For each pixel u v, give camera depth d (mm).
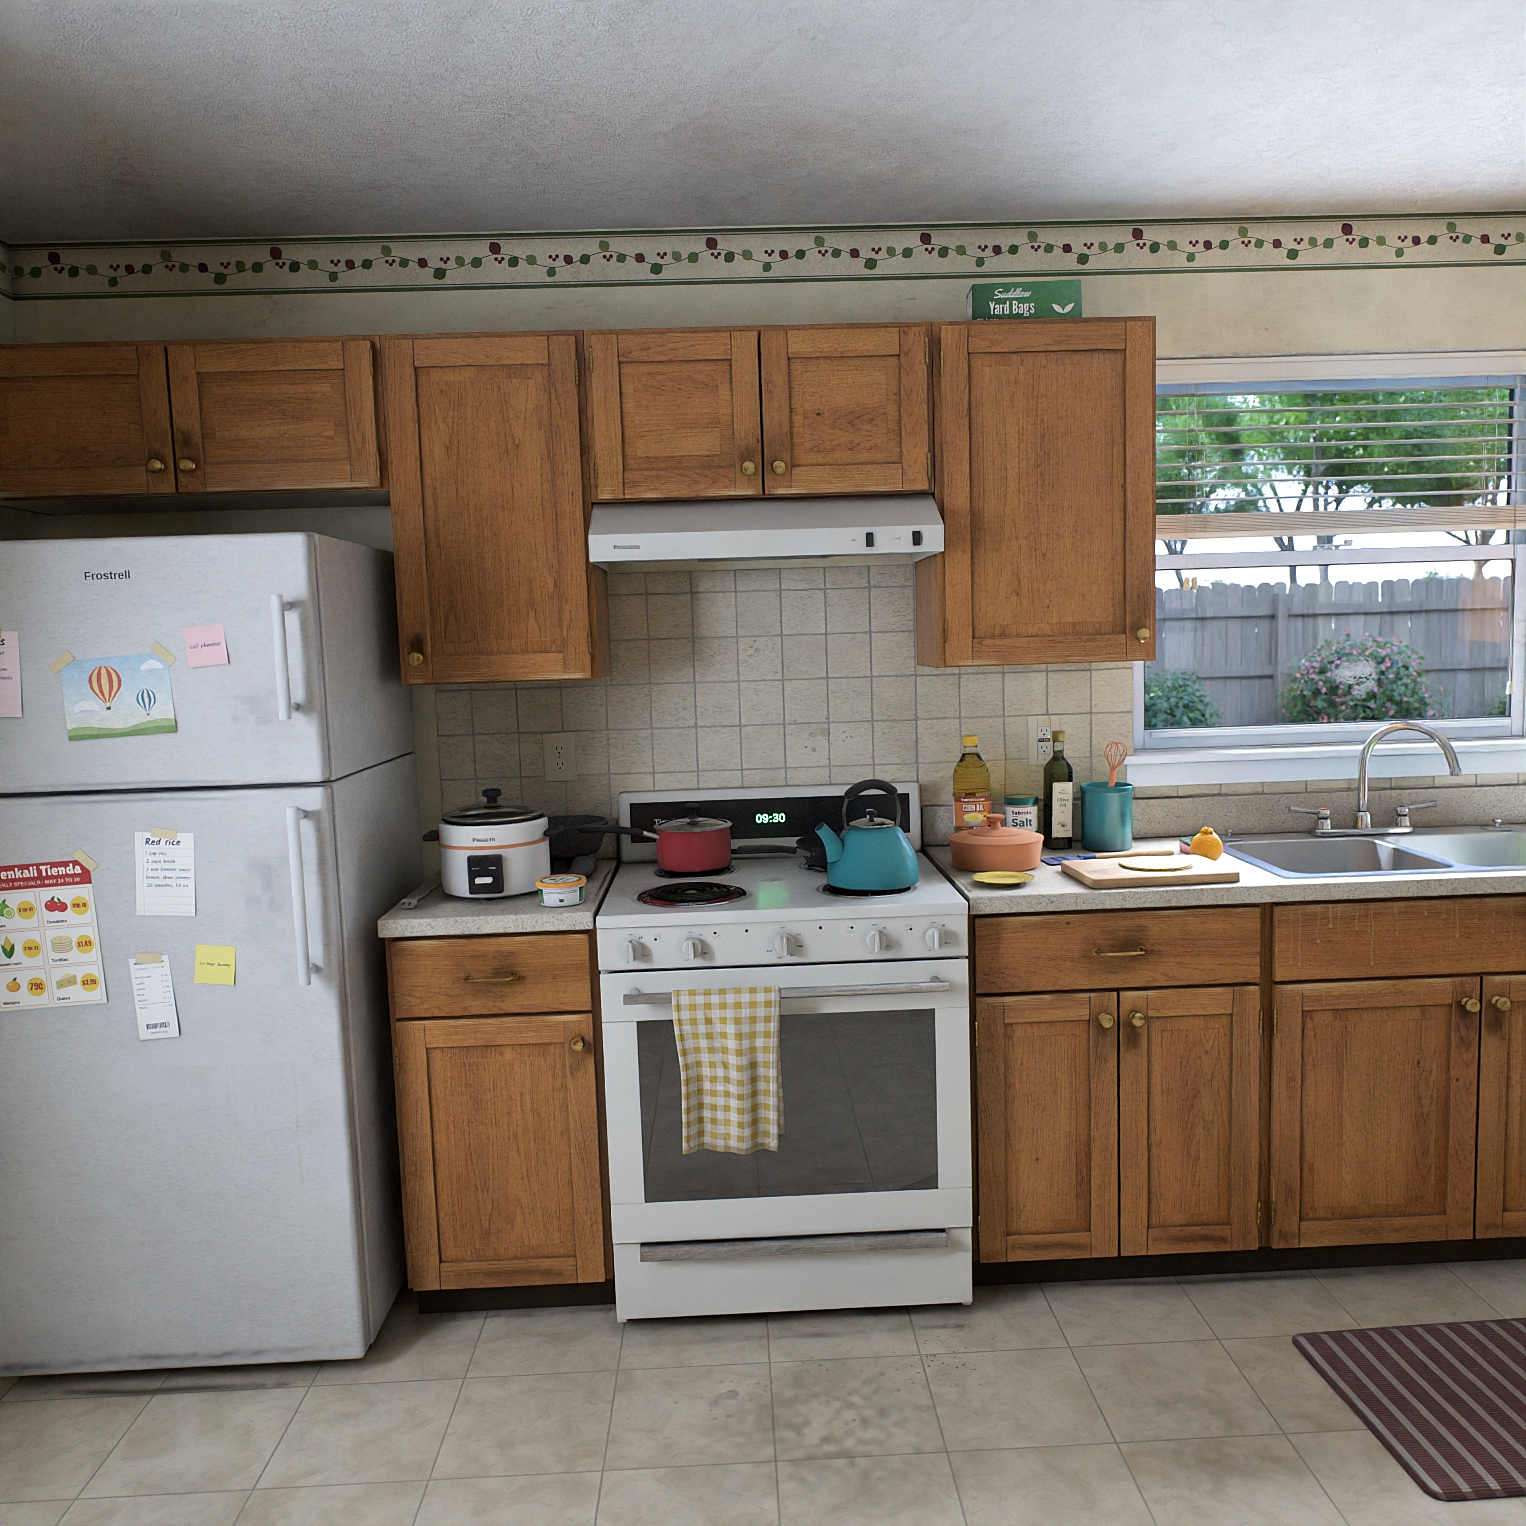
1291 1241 2713
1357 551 3259
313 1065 2449
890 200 2890
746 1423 2338
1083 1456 2214
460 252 3018
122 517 3054
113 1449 2322
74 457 2710
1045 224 3061
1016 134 2528
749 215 2962
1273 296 3099
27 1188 2454
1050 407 2772
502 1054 2611
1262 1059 2689
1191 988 2647
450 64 2144
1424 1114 2695
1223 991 2649
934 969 2560
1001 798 3197
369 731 2711
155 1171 2460
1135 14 2046
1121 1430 2282
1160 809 3202
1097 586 2817
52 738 2366
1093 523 2802
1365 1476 2139
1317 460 3160
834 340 2739
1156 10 2035
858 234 3047
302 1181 2472
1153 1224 2706
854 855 2637
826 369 2748
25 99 2225
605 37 2066
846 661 3146
